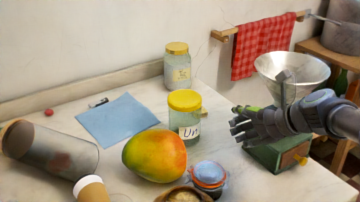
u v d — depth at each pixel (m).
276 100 0.753
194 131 0.857
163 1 1.117
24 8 0.893
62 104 1.062
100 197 0.667
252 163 0.829
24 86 0.990
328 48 1.537
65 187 0.764
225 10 1.285
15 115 0.993
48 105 1.037
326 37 1.539
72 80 1.067
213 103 1.064
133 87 1.152
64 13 0.956
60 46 0.994
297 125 0.621
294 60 0.786
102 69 1.108
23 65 0.960
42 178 0.788
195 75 1.357
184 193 0.597
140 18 1.099
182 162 0.727
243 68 1.360
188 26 1.222
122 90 1.135
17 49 0.931
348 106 0.525
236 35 1.296
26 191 0.754
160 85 1.163
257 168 0.814
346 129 0.485
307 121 0.620
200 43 1.292
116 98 1.092
